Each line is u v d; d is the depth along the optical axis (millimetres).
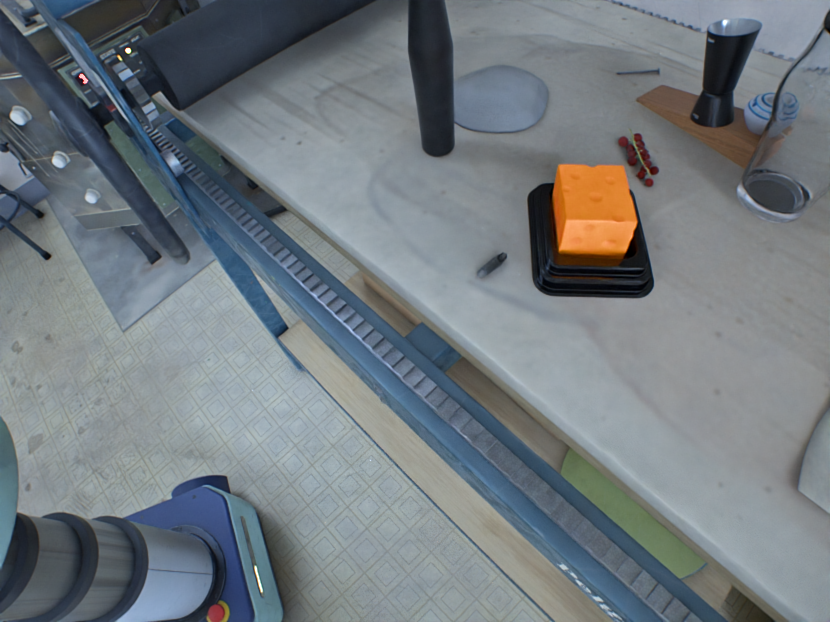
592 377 329
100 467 1244
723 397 308
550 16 588
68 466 1256
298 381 1311
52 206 1880
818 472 272
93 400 1360
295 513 1128
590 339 344
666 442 299
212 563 841
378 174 460
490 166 447
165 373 1376
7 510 362
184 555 760
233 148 515
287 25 542
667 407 311
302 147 498
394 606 996
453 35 585
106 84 415
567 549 301
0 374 1458
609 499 839
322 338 461
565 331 350
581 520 304
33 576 481
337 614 1000
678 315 344
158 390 1350
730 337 329
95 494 1205
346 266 1495
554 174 433
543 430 941
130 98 497
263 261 461
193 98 527
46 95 322
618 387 323
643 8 654
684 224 387
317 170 475
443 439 351
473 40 573
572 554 299
